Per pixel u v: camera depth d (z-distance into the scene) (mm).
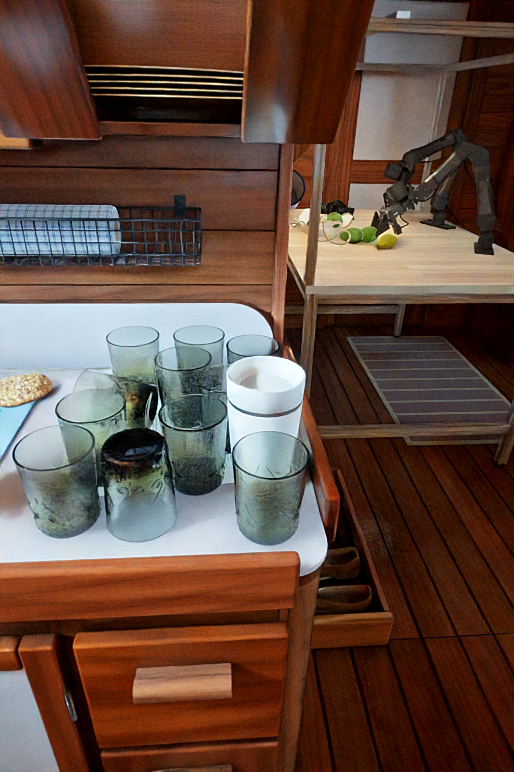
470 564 1674
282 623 533
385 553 1708
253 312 837
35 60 366
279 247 796
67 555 509
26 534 533
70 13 608
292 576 472
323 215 2414
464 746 1197
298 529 548
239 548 523
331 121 430
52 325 823
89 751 633
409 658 1381
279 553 472
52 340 836
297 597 524
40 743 597
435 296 1718
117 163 724
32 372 853
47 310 810
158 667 529
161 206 758
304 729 1218
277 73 383
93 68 458
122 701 557
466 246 2189
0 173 720
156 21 638
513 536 1790
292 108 415
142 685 505
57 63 369
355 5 336
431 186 2071
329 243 2181
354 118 2850
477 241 2279
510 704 1280
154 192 747
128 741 599
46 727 572
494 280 1751
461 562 1681
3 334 825
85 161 720
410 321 3506
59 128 426
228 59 664
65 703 552
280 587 479
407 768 1150
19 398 747
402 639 1435
